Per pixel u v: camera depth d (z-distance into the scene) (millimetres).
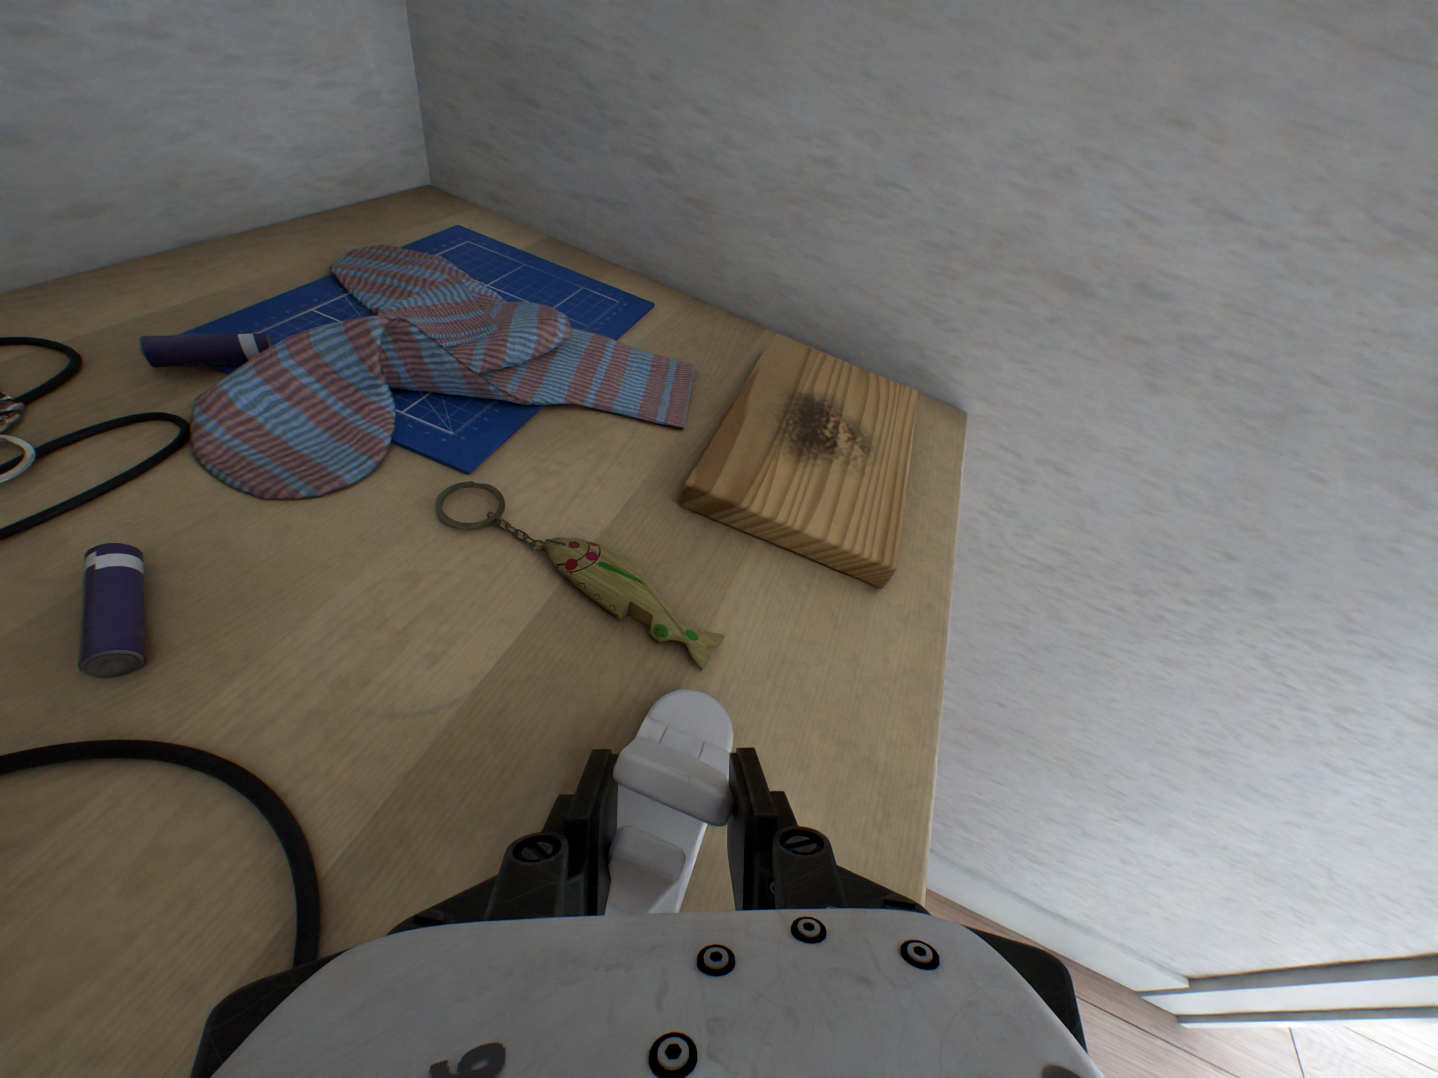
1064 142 332
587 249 482
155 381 267
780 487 301
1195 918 828
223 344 272
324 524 238
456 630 221
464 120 448
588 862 116
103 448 236
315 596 216
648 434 333
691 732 206
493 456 289
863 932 78
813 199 397
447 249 415
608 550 253
